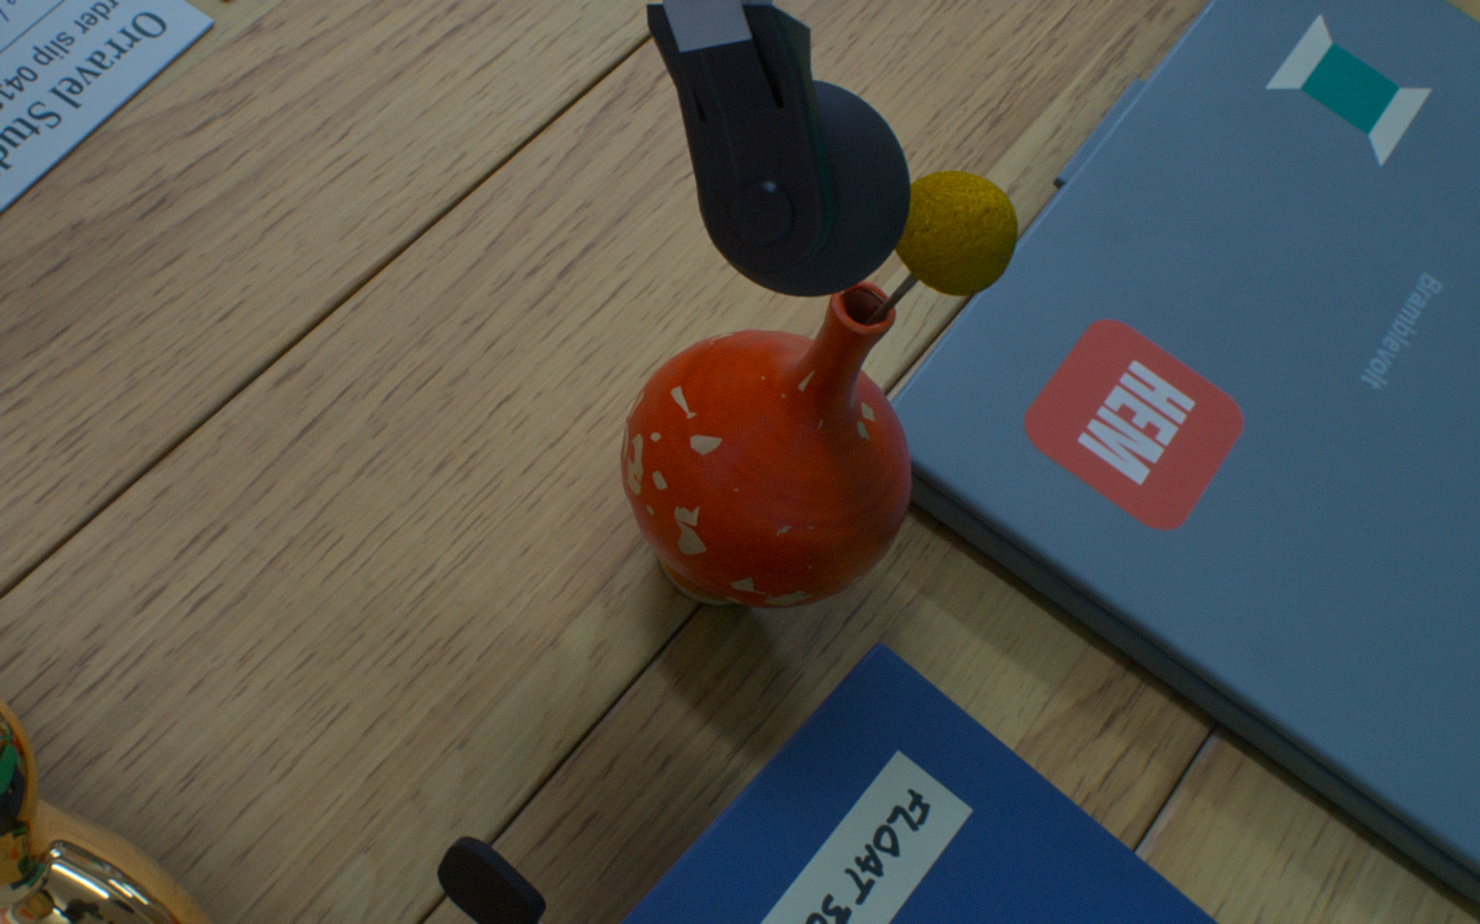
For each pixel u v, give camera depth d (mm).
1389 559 670
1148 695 643
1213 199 730
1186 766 636
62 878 484
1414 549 675
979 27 769
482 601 600
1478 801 632
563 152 690
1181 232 718
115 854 497
